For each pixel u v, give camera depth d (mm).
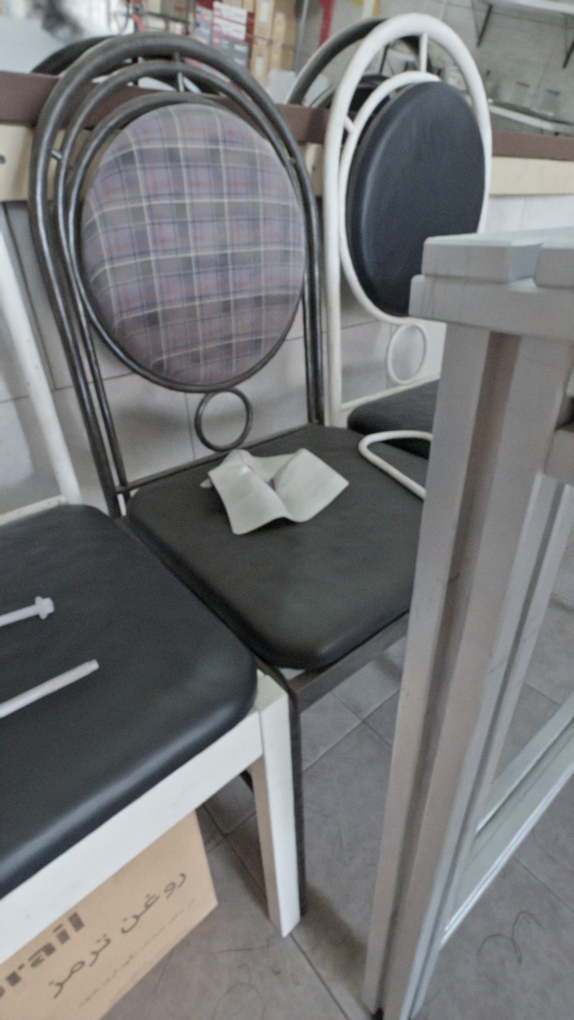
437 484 215
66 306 556
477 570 214
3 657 393
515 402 174
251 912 655
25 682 372
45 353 692
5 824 289
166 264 580
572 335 143
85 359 728
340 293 996
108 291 559
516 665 256
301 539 539
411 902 378
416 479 651
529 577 213
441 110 758
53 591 461
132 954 566
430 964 475
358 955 615
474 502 216
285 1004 578
